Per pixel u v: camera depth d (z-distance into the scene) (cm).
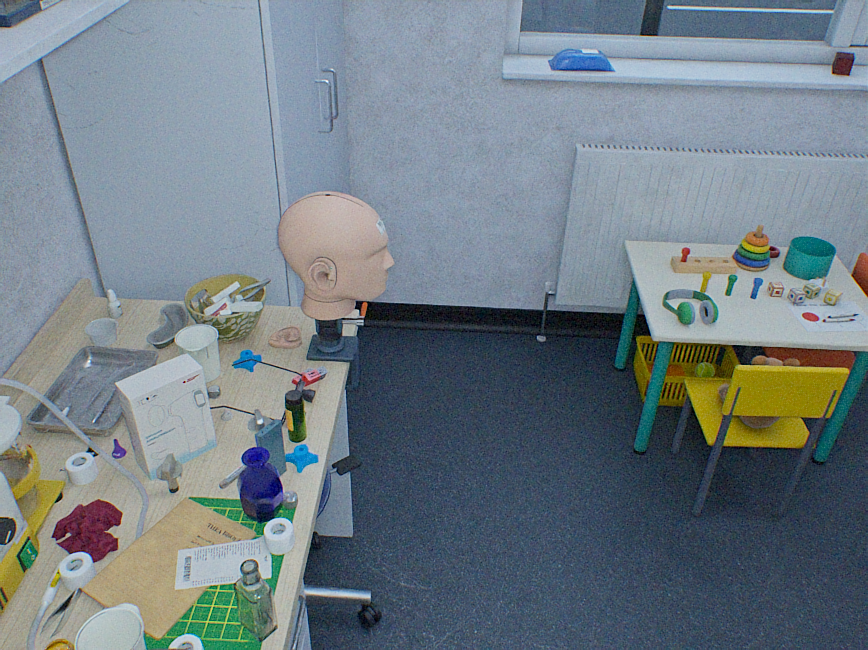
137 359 154.9
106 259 178.2
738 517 224.6
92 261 179.7
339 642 189.2
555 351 287.5
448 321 297.1
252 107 155.3
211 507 125.3
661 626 195.0
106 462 133.2
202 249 175.3
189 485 129.3
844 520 224.8
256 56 149.4
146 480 130.1
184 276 179.9
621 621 195.9
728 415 200.3
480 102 246.9
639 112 246.3
